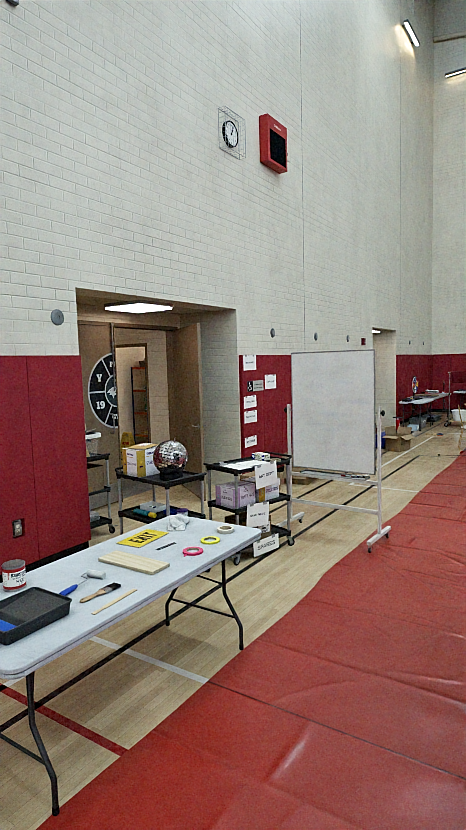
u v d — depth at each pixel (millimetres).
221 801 2170
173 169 6152
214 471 7854
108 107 5282
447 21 16335
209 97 6705
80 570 2780
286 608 3856
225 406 7633
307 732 2559
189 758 2412
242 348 7543
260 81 7752
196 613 3817
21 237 4498
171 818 2095
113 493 6906
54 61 4728
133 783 2276
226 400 7614
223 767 2352
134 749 2478
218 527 3369
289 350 8789
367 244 11895
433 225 17116
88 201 5101
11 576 2526
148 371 8387
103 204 5263
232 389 7539
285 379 8567
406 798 2159
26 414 4520
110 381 6806
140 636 3514
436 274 17207
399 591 4083
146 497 7229
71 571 2770
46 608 2257
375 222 12319
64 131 4841
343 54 10393
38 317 4663
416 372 15691
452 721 2608
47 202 4708
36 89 4580
